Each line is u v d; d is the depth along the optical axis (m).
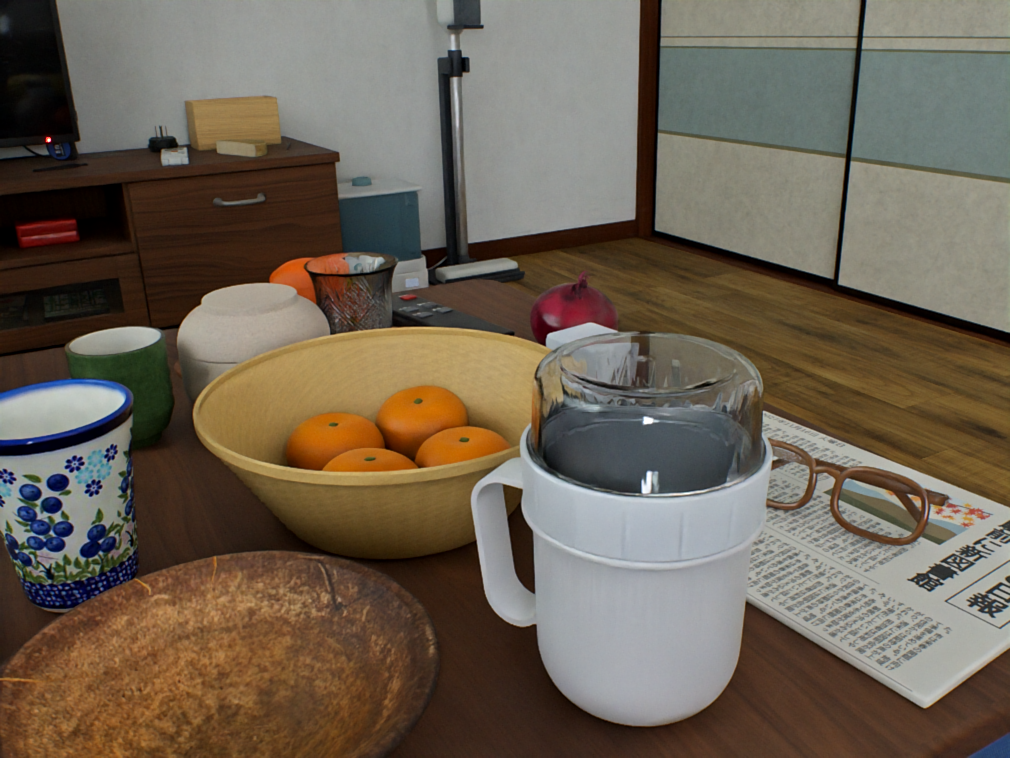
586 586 0.370
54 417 0.514
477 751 0.392
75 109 2.170
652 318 2.236
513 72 2.692
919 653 0.435
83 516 0.467
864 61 2.187
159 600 0.416
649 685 0.378
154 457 0.672
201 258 1.998
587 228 2.979
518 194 2.823
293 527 0.538
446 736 0.401
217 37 2.274
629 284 2.531
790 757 0.384
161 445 0.691
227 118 2.174
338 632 0.411
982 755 0.427
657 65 2.891
